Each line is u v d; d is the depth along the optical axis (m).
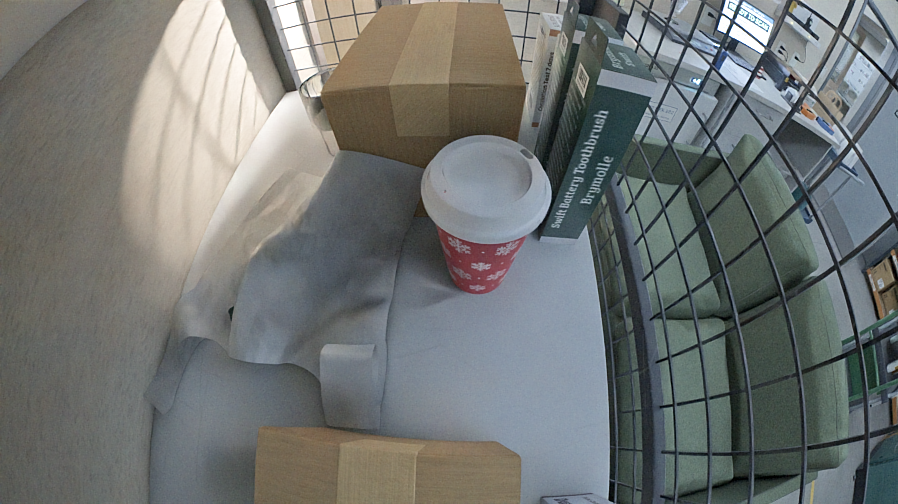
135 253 0.245
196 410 0.253
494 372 0.289
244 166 0.433
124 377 0.210
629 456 0.721
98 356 0.175
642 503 0.229
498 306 0.322
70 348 0.135
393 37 0.270
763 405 0.620
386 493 0.145
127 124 0.202
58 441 0.083
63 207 0.131
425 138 0.267
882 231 0.050
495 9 0.318
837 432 0.313
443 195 0.201
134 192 0.235
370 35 0.277
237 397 0.267
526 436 0.259
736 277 0.874
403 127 0.256
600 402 0.271
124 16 0.132
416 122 0.251
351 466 0.152
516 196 0.212
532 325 0.312
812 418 0.412
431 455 0.158
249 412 0.260
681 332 0.857
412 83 0.217
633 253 0.352
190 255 0.349
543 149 0.338
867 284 1.329
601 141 0.221
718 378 0.769
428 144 0.274
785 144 1.345
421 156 0.287
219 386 0.270
